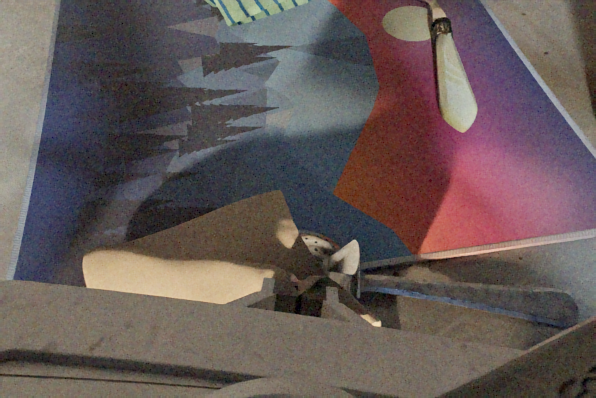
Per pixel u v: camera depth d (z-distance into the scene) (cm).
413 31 39.6
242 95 35.3
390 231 28.2
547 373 5.6
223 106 34.7
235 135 32.9
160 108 34.6
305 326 16.0
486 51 37.8
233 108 34.5
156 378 13.1
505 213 28.8
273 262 23.8
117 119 33.9
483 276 26.8
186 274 23.1
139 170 31.1
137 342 14.0
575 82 36.0
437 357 15.4
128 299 16.1
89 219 28.9
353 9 41.6
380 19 40.6
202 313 15.9
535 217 28.7
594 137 32.8
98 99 35.1
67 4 41.9
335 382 13.5
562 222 28.4
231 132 33.1
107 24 40.4
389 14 41.0
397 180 30.4
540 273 26.9
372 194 29.8
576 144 32.0
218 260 23.4
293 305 20.2
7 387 12.3
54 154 32.0
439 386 14.1
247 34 39.7
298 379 11.0
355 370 14.1
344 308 19.6
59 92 35.5
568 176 30.4
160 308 15.8
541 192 29.7
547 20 40.4
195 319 15.5
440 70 35.1
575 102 34.8
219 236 26.6
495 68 36.6
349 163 31.3
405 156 31.6
